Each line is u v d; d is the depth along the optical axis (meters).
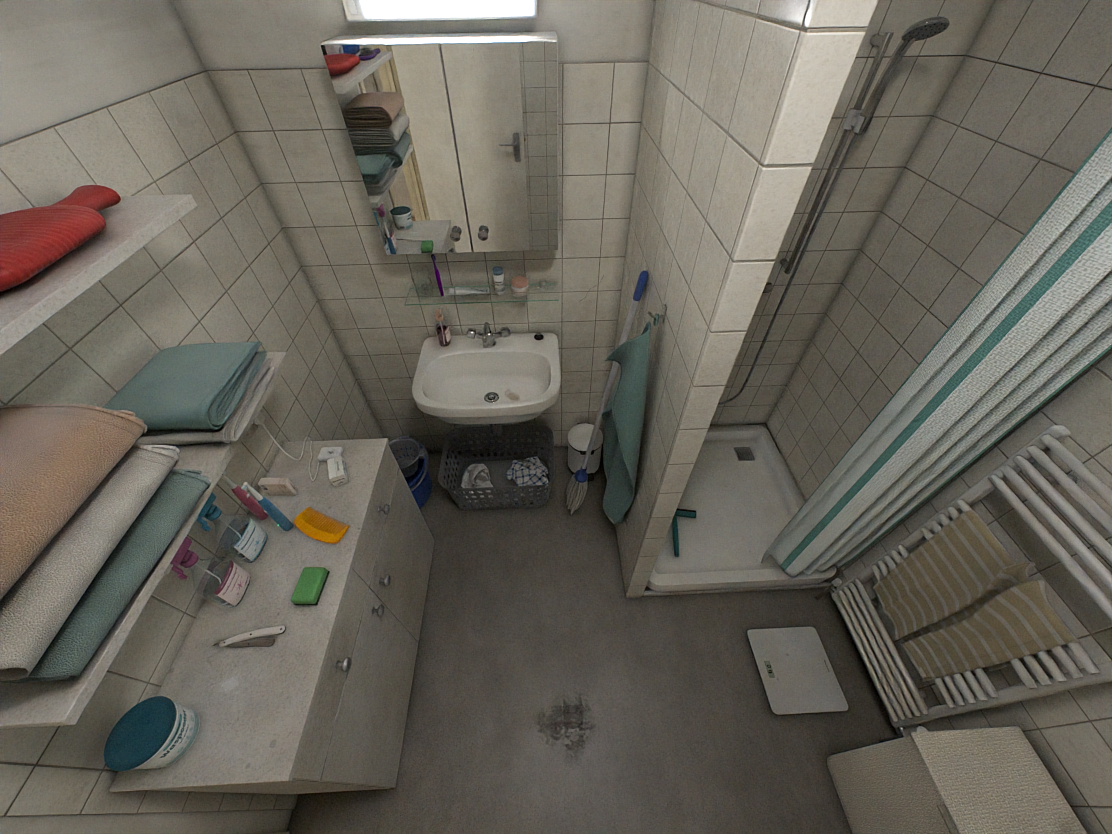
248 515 1.289
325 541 1.219
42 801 0.755
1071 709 1.052
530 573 2.022
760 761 1.546
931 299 1.387
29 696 0.606
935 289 1.372
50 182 0.804
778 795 1.483
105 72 0.923
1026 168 1.105
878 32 1.204
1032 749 1.114
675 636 1.830
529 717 1.641
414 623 1.716
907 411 1.181
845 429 1.809
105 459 0.633
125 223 0.746
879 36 1.188
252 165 1.377
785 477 2.212
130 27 0.984
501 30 1.172
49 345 0.792
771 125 0.598
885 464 1.268
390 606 1.469
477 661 1.773
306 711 0.953
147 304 0.992
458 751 1.573
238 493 1.177
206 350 0.982
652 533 1.473
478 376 1.901
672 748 1.573
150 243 1.005
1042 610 1.017
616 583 1.986
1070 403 1.031
